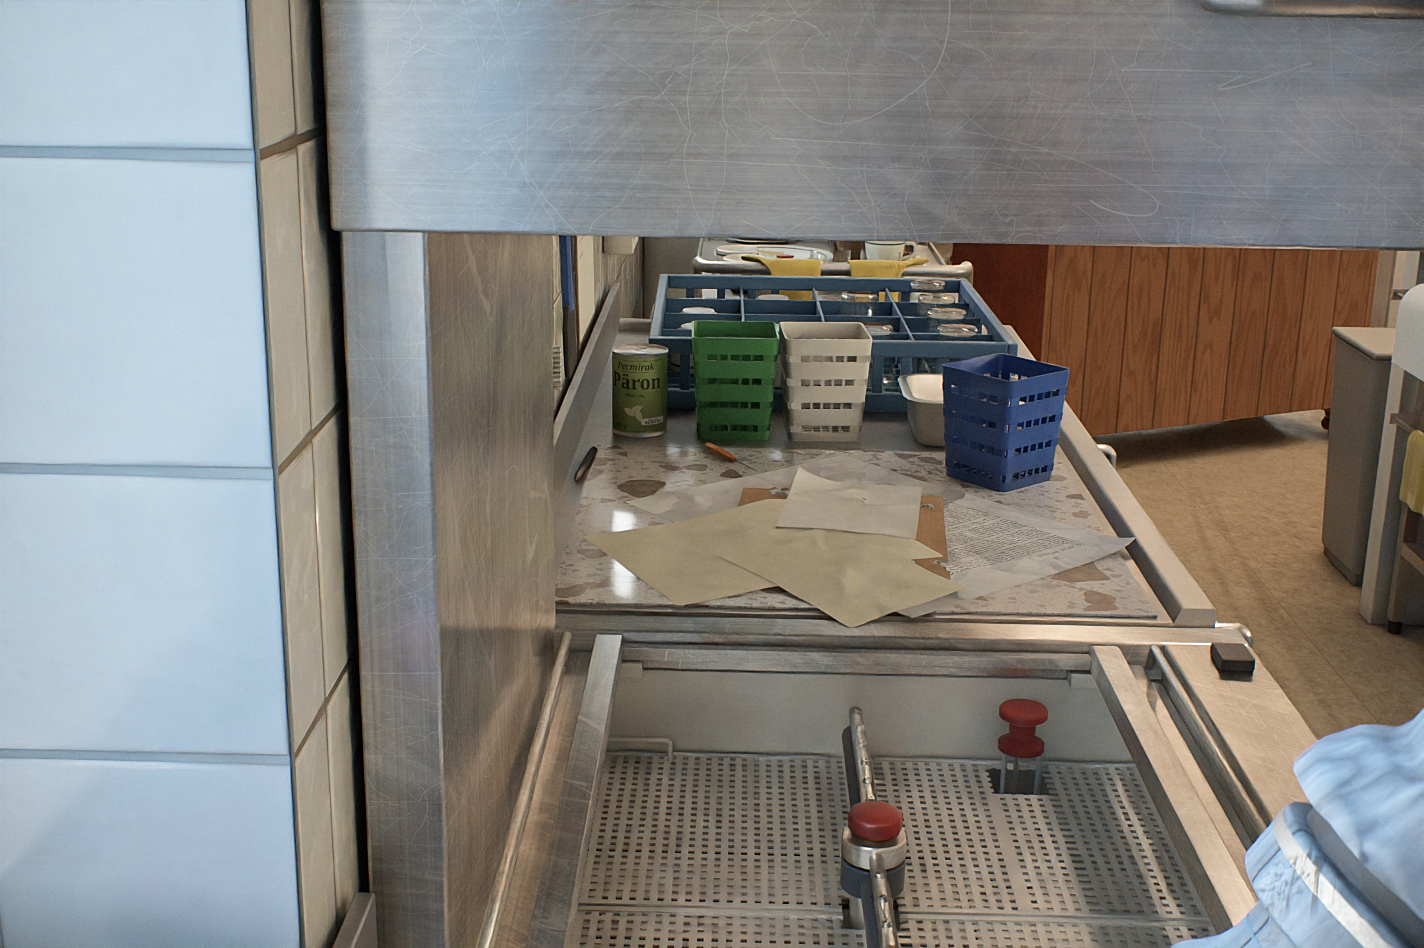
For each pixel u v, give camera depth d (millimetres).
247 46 767
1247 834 1310
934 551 1782
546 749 1390
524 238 1313
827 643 1584
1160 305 5066
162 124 777
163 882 887
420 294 917
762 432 2211
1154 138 867
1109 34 853
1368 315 5425
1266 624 3963
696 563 1743
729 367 2181
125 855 883
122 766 869
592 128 872
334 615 946
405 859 1013
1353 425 4180
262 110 784
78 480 826
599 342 2476
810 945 1303
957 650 1583
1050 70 858
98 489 827
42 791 874
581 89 867
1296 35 851
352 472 946
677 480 2030
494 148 876
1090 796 1545
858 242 3493
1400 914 302
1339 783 315
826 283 2799
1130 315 5029
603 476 2041
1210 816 1298
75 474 827
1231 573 4294
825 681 1594
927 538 1824
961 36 855
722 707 1604
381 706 985
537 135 874
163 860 883
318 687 913
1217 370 5224
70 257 795
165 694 857
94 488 827
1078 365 4998
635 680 1599
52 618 847
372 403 934
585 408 2273
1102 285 4958
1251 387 5300
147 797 873
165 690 856
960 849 1449
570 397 2109
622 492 1981
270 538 832
